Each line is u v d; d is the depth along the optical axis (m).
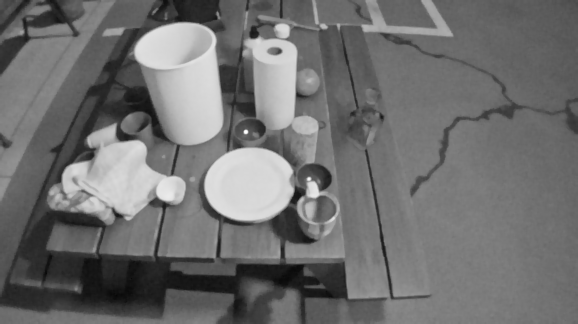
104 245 0.820
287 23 1.400
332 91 1.614
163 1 1.431
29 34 2.799
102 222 0.823
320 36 1.900
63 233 0.835
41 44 2.680
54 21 2.916
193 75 0.845
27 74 2.424
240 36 1.373
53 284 1.036
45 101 2.225
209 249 0.822
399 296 1.042
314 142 0.909
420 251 1.132
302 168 0.912
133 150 0.890
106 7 3.027
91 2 3.110
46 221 1.179
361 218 1.209
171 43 0.958
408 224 1.194
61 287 1.032
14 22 2.107
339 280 1.302
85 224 0.854
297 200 0.908
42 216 1.191
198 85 0.874
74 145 1.404
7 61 2.550
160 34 0.922
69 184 0.788
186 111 0.916
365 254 1.127
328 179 0.911
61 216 0.818
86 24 2.846
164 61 0.983
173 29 0.930
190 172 0.960
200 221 0.867
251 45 1.114
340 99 1.581
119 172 0.843
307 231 0.780
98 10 2.998
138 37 1.380
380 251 1.133
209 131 1.008
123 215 0.868
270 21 1.415
